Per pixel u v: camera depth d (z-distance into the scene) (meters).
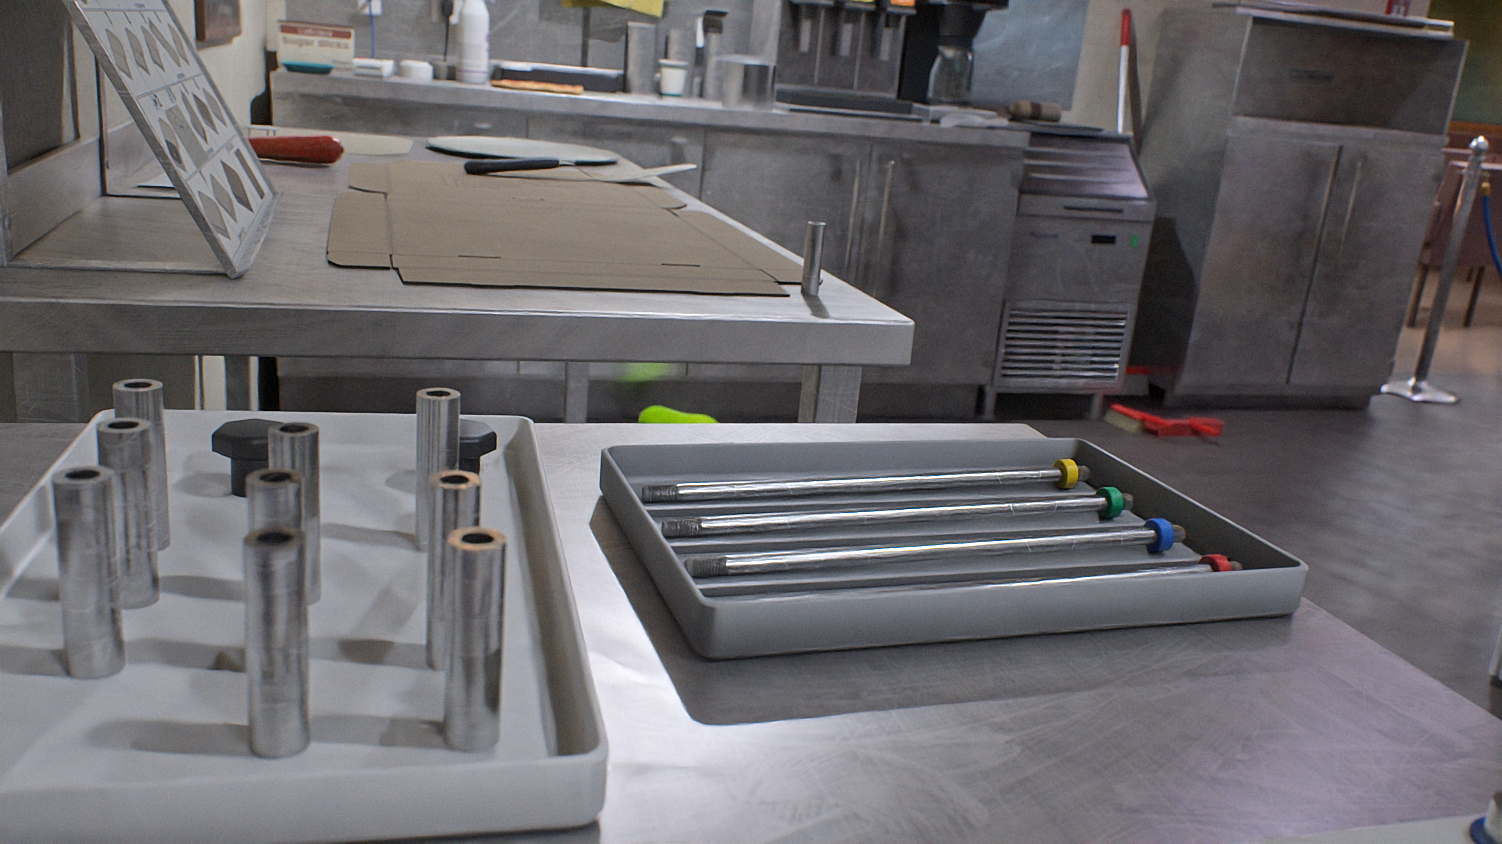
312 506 0.414
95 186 1.207
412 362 3.298
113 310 0.835
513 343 0.922
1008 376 3.892
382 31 3.619
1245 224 4.114
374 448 0.577
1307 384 4.397
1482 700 2.358
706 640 0.416
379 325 0.889
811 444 0.595
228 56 2.532
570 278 1.037
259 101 3.268
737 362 0.979
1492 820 0.332
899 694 0.410
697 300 1.013
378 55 3.622
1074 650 0.454
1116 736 0.397
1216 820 0.356
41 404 0.868
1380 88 4.526
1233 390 4.338
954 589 0.442
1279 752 0.397
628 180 1.735
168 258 0.977
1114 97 4.374
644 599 0.461
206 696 0.362
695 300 1.012
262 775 0.297
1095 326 4.012
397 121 3.103
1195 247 4.158
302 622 0.329
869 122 3.447
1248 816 0.359
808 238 1.067
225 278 0.926
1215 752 0.393
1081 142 3.899
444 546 0.376
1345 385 4.450
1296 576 0.494
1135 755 0.386
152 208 1.197
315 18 3.557
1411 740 0.412
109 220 1.113
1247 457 3.807
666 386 3.606
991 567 0.512
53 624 0.394
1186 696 0.427
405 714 0.363
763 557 0.481
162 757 0.331
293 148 1.630
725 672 0.413
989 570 0.499
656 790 0.344
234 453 0.497
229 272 0.918
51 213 1.038
